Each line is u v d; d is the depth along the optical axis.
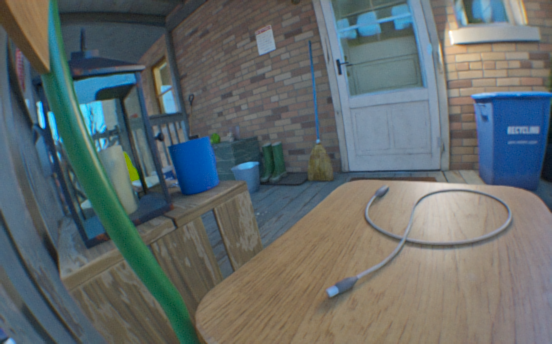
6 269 0.153
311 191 1.697
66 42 1.828
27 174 0.495
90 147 0.118
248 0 1.929
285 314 0.147
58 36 0.088
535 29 0.709
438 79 1.305
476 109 1.124
